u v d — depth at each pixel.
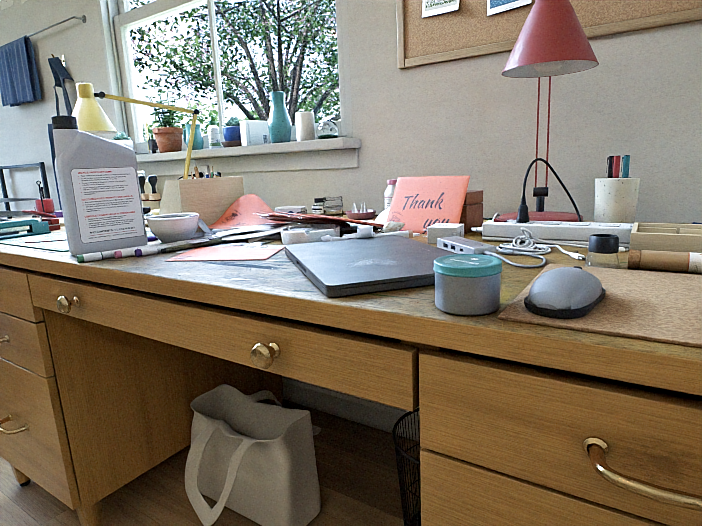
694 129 0.968
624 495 0.394
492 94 1.176
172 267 0.745
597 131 1.066
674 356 0.345
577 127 1.087
